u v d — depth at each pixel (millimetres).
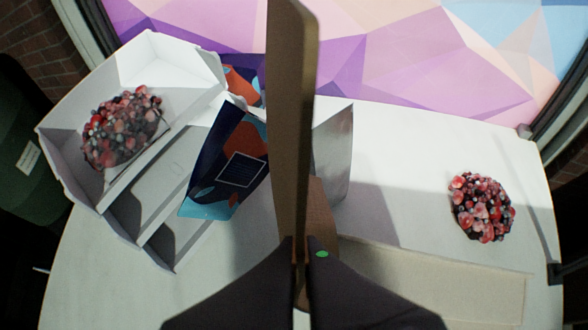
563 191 827
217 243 565
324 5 526
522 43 449
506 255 498
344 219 579
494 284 191
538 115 598
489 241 522
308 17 58
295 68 76
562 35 373
